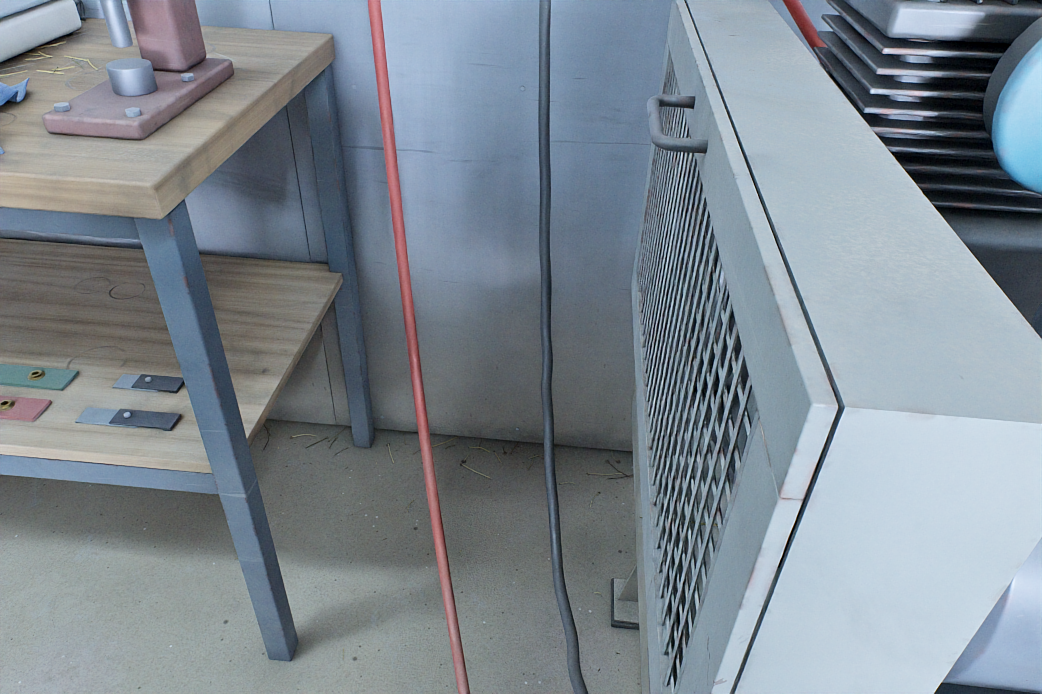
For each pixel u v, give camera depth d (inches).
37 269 54.64
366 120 50.70
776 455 12.10
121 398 43.50
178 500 60.95
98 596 53.56
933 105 25.19
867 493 11.56
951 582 12.59
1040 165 22.01
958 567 12.35
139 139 31.86
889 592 12.90
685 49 27.79
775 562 12.72
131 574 55.12
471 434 67.25
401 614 53.12
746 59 25.17
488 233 54.94
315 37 46.39
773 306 13.01
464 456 66.08
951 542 12.02
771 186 16.75
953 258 14.28
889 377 11.19
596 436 65.94
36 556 56.15
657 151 36.20
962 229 26.48
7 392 43.60
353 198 54.29
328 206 52.48
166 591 54.05
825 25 44.54
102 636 51.07
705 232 21.47
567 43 46.50
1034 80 20.73
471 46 47.16
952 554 12.18
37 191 29.26
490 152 51.21
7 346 47.13
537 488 63.28
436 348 61.79
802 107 21.28
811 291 13.13
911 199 16.41
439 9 46.04
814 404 10.64
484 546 58.19
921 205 16.18
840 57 27.61
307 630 51.88
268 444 66.49
